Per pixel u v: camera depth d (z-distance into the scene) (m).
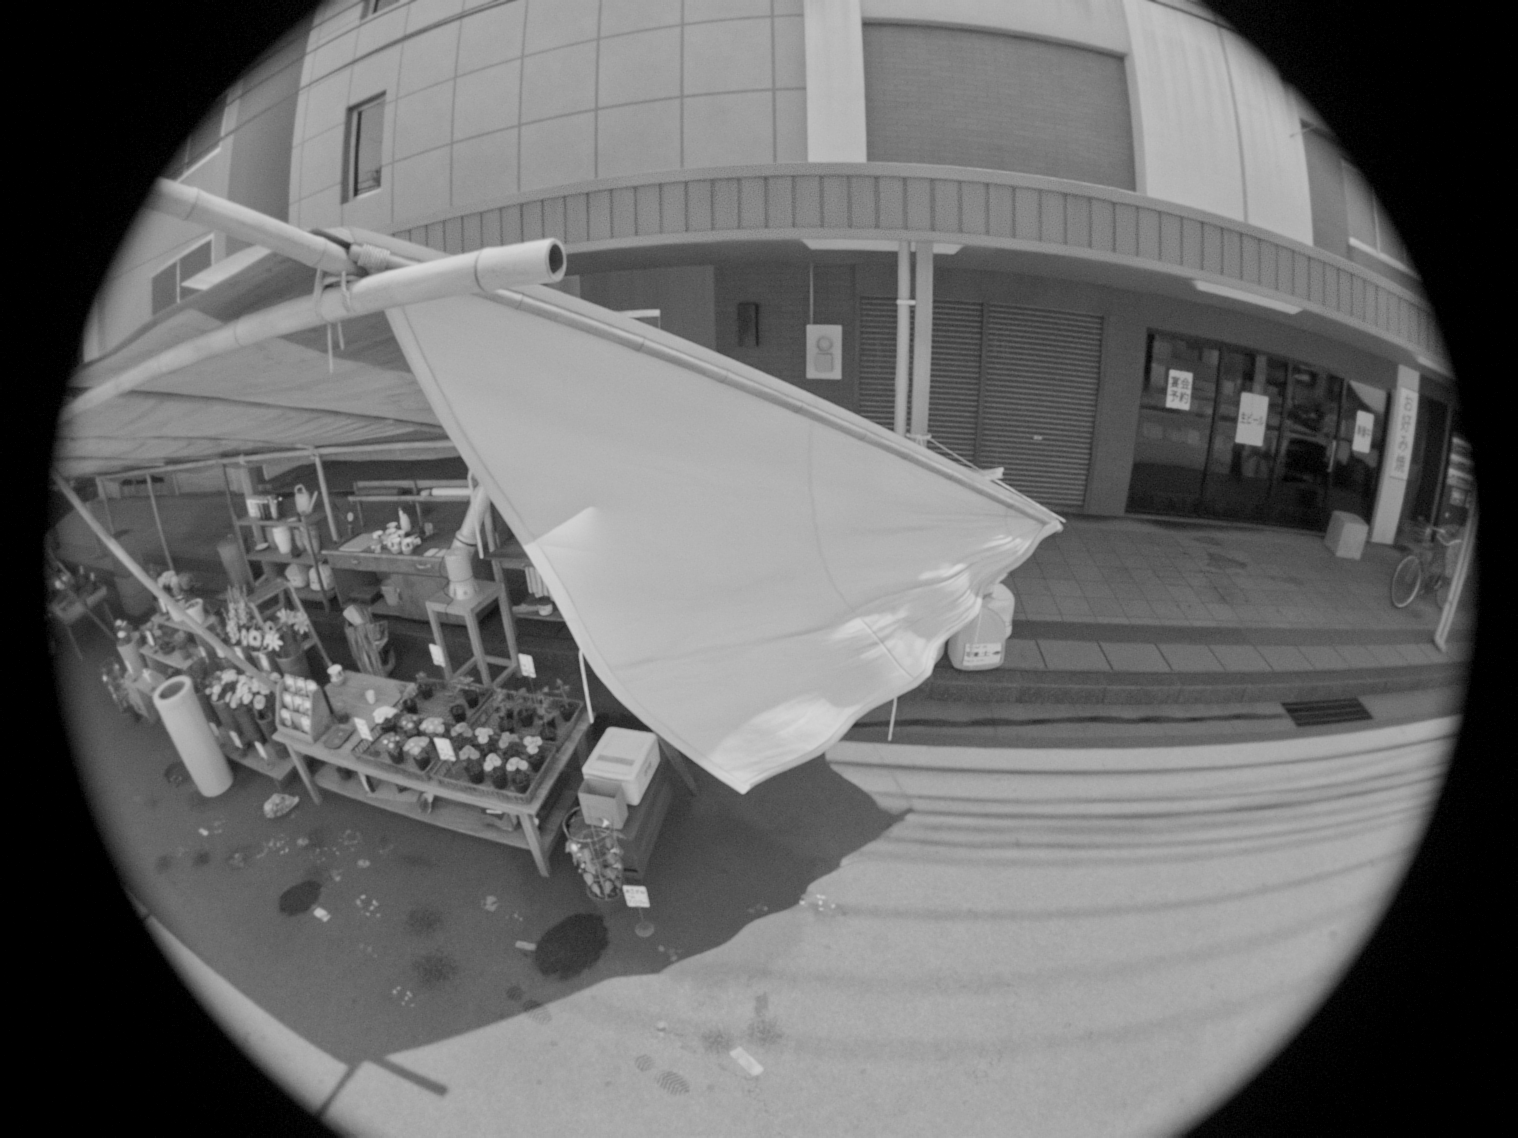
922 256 3.491
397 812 2.883
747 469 1.556
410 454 4.483
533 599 4.788
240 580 5.393
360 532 4.930
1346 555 5.452
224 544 5.201
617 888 2.578
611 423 1.291
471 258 0.798
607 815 2.691
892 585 2.110
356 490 4.914
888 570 2.073
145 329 0.865
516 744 2.763
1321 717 3.420
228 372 1.296
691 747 1.882
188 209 0.462
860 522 1.911
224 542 5.230
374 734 2.906
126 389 0.996
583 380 1.208
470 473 1.229
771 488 1.633
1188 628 4.485
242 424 2.464
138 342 0.914
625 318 1.166
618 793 2.683
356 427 3.225
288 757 3.151
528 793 2.525
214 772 2.844
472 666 4.297
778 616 1.881
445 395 1.097
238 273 0.774
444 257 0.911
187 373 1.226
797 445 1.610
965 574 2.331
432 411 2.419
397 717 2.960
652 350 1.228
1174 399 5.999
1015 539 2.463
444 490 4.699
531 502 1.318
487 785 2.640
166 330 0.911
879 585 2.080
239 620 3.348
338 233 0.780
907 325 3.697
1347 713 3.368
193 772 2.741
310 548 4.651
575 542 1.423
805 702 2.069
